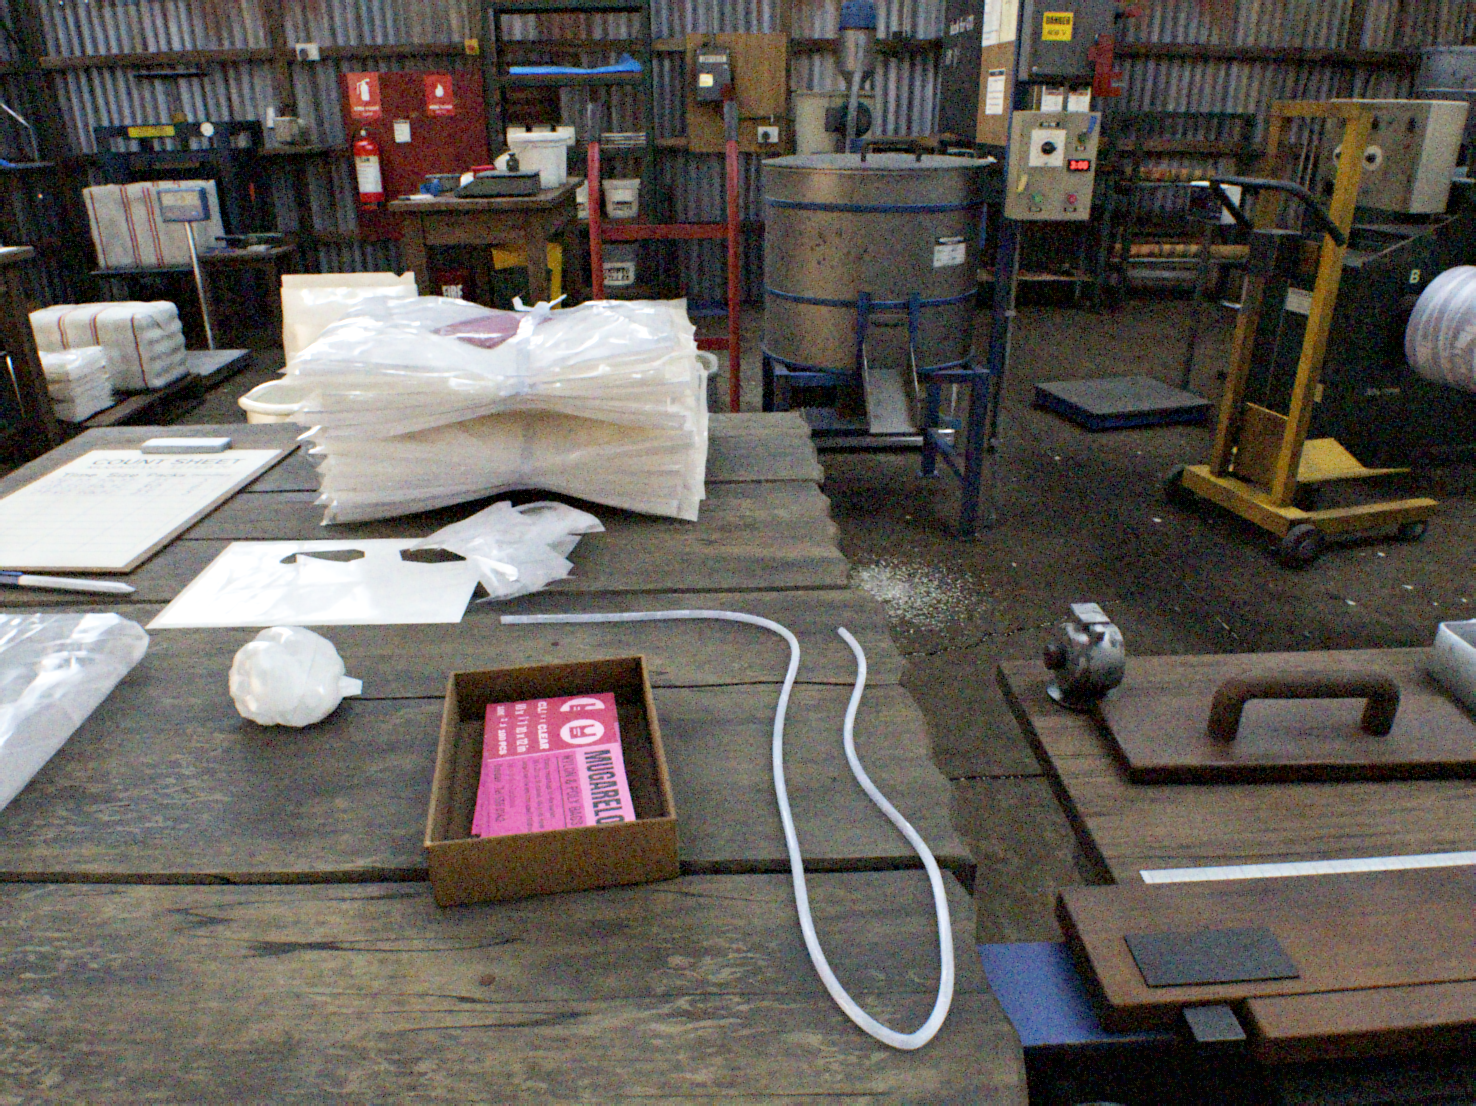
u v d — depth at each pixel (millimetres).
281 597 728
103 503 896
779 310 2765
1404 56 5924
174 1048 373
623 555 794
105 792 518
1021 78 2446
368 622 692
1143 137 5680
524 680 572
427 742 561
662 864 456
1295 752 597
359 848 480
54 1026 381
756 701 599
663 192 6194
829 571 764
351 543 818
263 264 5118
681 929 432
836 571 764
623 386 820
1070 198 2509
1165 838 549
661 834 449
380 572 767
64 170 5934
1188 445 3694
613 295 5962
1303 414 2652
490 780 492
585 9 5666
